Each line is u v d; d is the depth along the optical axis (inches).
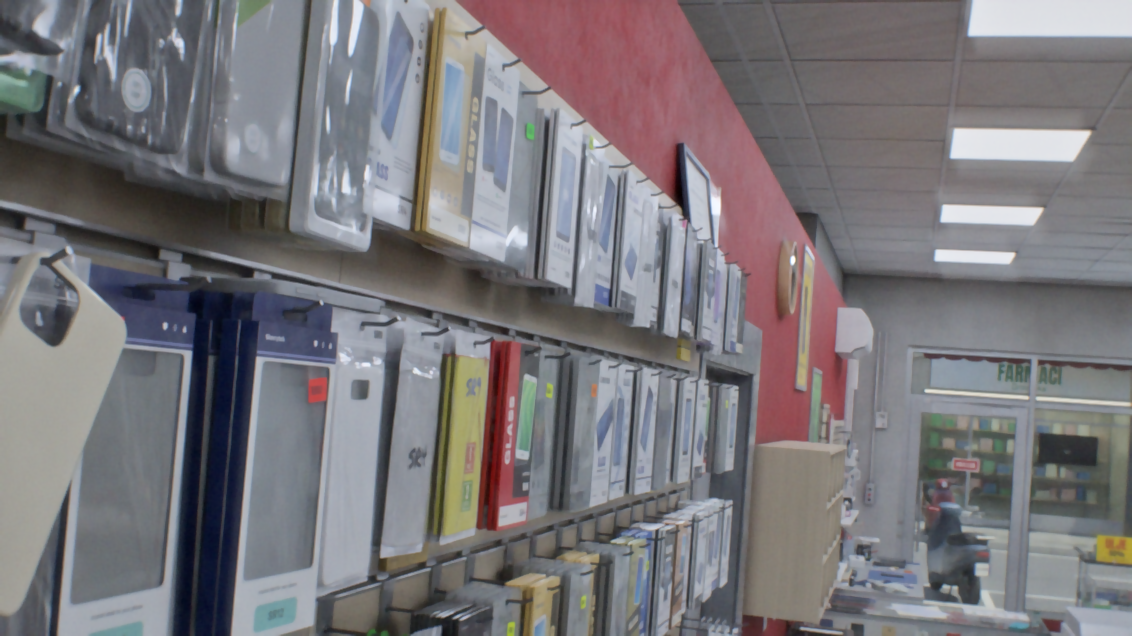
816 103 184.17
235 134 25.92
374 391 33.94
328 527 31.54
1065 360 380.16
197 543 27.28
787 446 154.83
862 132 200.44
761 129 204.60
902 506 391.03
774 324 164.15
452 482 39.25
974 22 139.08
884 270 383.73
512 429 44.96
